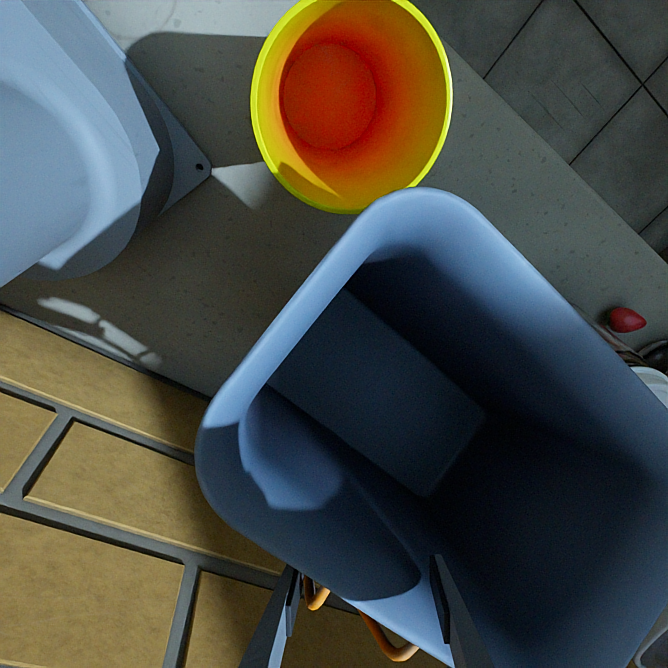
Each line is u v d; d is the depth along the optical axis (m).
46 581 0.219
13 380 0.290
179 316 0.345
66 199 0.187
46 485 0.252
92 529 0.253
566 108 0.917
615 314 0.361
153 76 0.258
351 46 0.249
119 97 0.215
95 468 0.279
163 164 0.256
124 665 0.213
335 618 0.304
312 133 0.280
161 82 0.260
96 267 0.240
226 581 0.276
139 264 0.319
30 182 0.162
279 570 0.304
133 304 0.336
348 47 0.256
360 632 0.308
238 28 0.250
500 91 0.890
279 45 0.168
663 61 0.888
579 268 0.352
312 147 0.279
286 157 0.205
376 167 0.222
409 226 0.146
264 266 0.328
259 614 0.273
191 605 0.255
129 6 0.240
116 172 0.215
